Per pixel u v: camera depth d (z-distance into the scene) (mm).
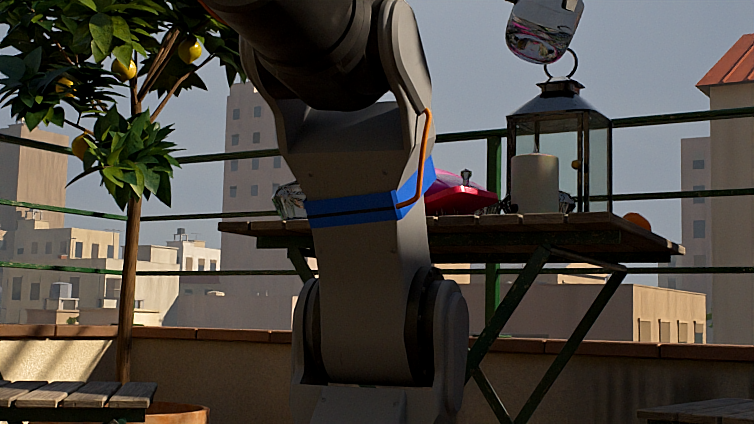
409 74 1032
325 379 1193
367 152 1087
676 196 2181
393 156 1079
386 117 1128
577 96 1666
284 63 977
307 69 978
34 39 2642
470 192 1435
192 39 2393
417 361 1125
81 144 2296
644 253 1740
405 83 1034
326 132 1134
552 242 1404
